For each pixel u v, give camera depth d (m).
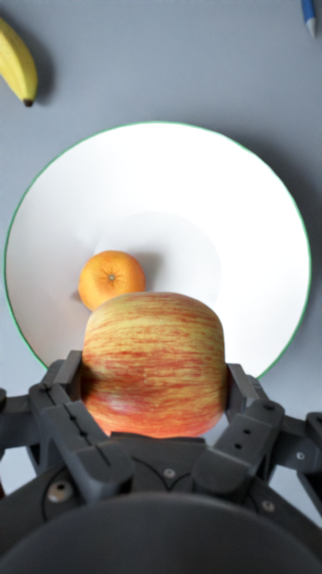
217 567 0.055
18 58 0.402
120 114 0.428
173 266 0.385
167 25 0.452
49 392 0.145
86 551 0.058
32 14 0.453
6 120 0.424
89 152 0.359
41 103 0.429
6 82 0.434
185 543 0.057
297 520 0.099
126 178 0.379
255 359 0.321
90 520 0.063
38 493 0.099
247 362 0.322
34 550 0.063
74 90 0.433
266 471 0.131
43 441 0.128
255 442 0.117
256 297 0.353
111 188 0.379
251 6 0.458
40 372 0.368
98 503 0.067
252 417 0.140
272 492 0.107
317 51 0.446
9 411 0.140
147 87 0.435
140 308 0.178
